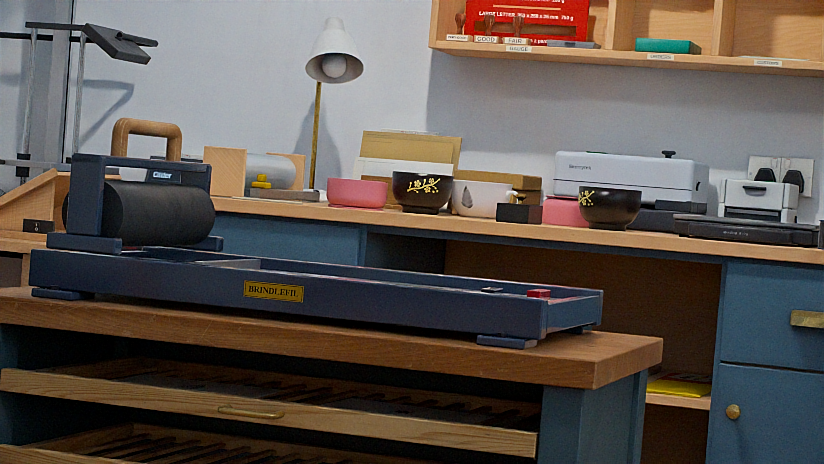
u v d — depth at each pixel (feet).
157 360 8.821
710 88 13.938
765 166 13.703
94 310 7.509
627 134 14.133
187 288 7.550
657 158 13.174
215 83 15.184
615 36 13.482
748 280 11.786
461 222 12.322
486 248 14.411
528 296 7.761
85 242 7.700
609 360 7.101
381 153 14.356
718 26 13.194
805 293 11.676
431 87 14.614
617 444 7.859
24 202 13.986
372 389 8.488
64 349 8.396
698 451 13.906
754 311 11.774
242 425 8.765
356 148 14.808
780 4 13.751
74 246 7.715
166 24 15.319
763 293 11.757
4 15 15.784
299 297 7.399
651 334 14.014
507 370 6.977
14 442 8.030
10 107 15.768
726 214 13.006
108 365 8.539
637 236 11.958
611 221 12.339
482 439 7.062
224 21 15.158
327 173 14.885
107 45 13.922
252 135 15.084
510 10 14.188
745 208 12.980
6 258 15.783
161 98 15.334
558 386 6.968
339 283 7.347
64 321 7.551
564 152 13.375
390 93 14.719
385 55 14.731
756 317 11.771
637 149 14.110
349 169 14.827
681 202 13.103
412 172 12.769
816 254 11.610
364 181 12.635
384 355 7.128
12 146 15.763
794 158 13.639
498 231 12.244
